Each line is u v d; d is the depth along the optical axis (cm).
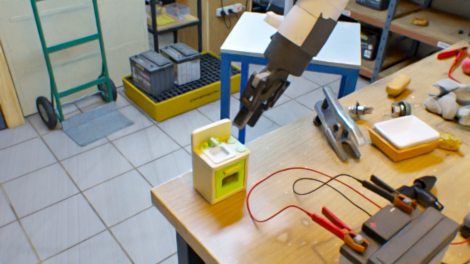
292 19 65.1
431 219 57.3
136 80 271.1
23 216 194.3
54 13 243.9
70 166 224.3
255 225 73.3
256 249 69.0
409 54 320.2
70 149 236.7
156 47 295.1
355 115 100.2
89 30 262.4
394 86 109.1
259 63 134.8
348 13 296.9
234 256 67.7
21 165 224.4
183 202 77.7
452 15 284.7
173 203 77.4
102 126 255.0
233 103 281.0
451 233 55.6
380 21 279.2
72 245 180.8
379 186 64.6
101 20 264.3
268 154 90.0
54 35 250.0
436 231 55.8
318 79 311.4
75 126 254.3
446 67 126.7
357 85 304.6
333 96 91.4
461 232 71.4
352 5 299.0
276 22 70.8
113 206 200.4
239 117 70.1
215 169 71.9
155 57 263.1
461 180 84.0
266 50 68.3
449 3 288.4
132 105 276.9
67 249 179.3
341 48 136.2
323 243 70.2
